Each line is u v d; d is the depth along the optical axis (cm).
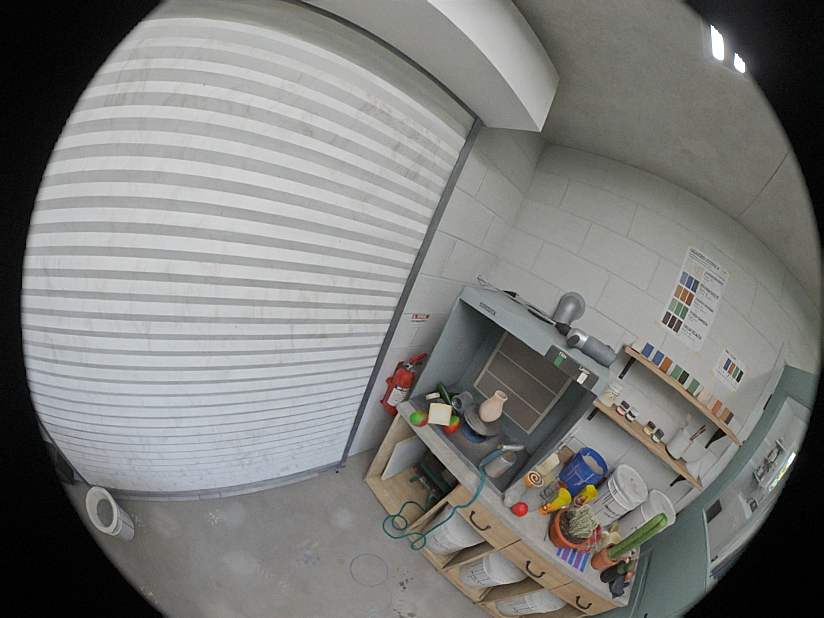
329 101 43.7
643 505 53.4
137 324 34.0
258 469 90.8
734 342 43.4
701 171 41.3
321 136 48.5
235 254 49.2
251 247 52.2
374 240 76.3
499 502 71.1
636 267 84.5
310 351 82.0
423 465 144.8
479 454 93.0
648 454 69.6
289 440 96.6
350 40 34.9
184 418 53.9
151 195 26.2
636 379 82.1
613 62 31.2
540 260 120.7
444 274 115.4
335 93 43.2
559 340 72.3
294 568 62.0
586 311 102.9
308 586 55.2
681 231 65.5
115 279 25.4
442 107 62.5
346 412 114.2
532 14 29.0
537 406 103.2
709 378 52.8
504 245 136.1
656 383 74.2
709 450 42.9
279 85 33.5
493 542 65.9
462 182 92.2
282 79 33.3
